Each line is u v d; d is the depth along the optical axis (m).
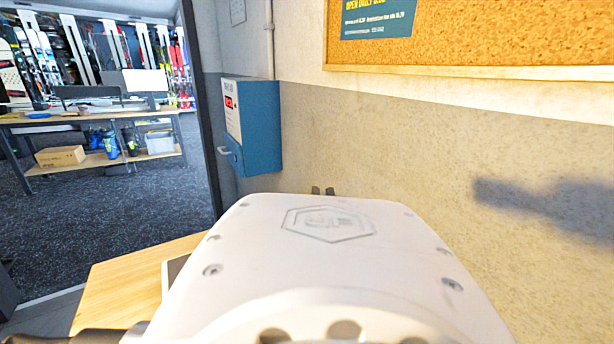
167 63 6.046
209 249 0.077
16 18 6.063
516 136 0.274
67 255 1.717
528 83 0.257
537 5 0.228
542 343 0.292
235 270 0.065
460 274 0.072
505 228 0.301
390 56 0.378
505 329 0.055
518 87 0.265
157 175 2.958
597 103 0.221
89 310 0.389
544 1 0.224
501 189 0.296
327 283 0.061
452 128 0.334
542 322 0.287
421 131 0.377
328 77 0.558
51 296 1.419
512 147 0.279
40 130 2.429
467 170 0.327
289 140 0.804
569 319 0.266
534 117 0.258
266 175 1.083
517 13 0.241
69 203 2.339
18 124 2.279
